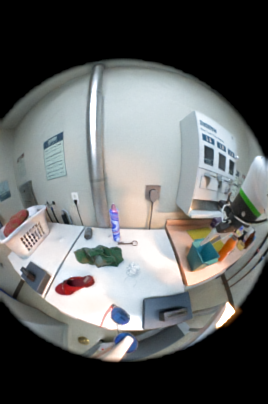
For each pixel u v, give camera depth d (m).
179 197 0.559
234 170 0.231
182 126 0.319
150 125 0.387
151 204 0.665
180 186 0.534
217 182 0.319
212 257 0.278
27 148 0.445
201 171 0.322
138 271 0.349
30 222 0.400
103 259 0.375
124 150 0.498
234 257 0.232
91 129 0.356
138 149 0.485
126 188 0.626
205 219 0.646
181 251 0.463
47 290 0.215
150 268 0.382
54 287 0.243
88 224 0.836
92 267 0.395
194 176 0.361
